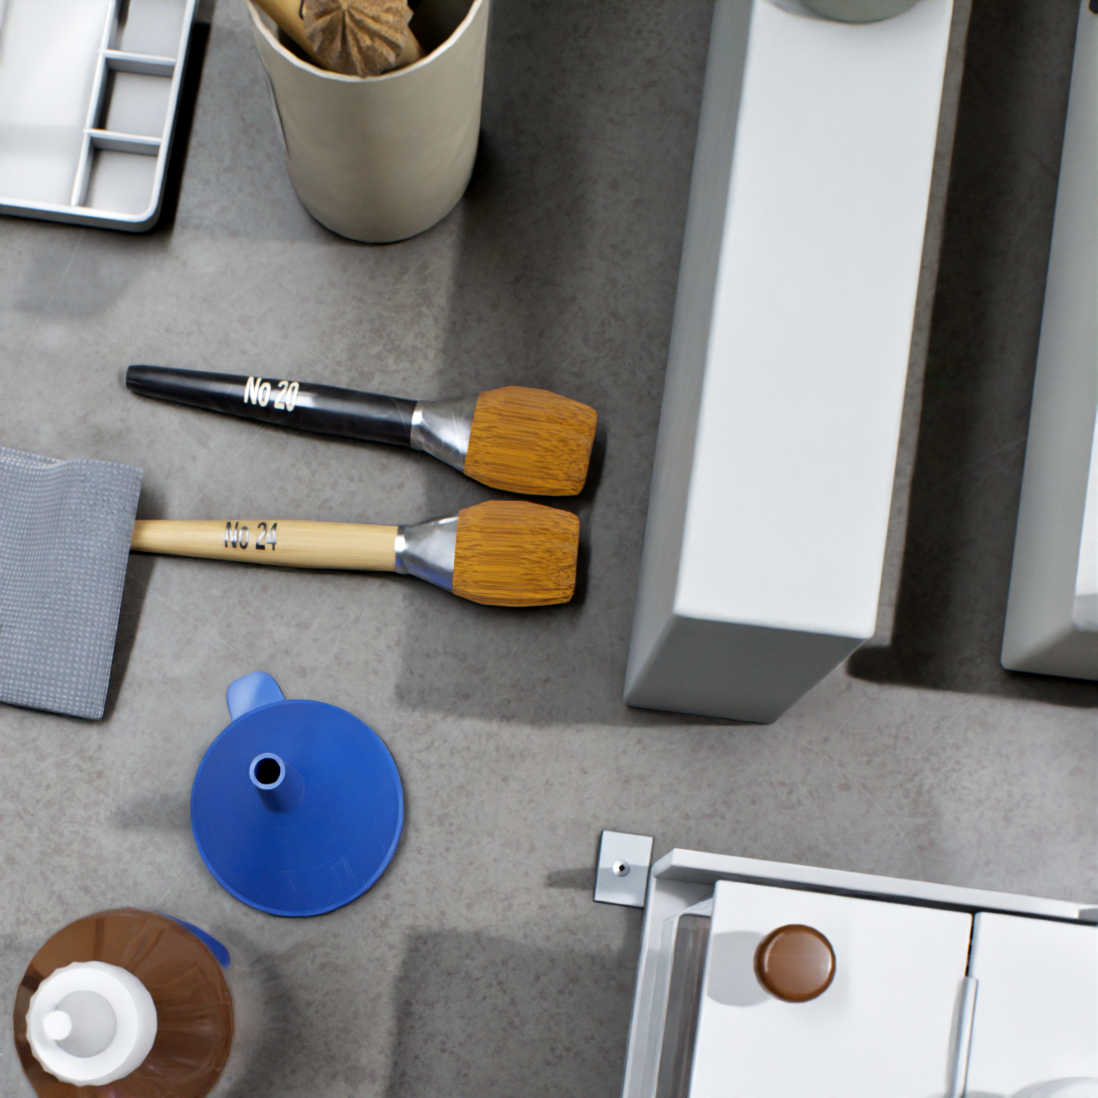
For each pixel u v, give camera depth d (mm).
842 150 435
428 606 574
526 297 578
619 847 560
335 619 576
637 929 561
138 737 580
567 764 566
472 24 475
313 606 577
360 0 386
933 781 555
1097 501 487
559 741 567
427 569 558
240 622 579
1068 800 551
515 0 585
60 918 578
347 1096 566
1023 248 563
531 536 552
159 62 582
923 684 557
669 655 479
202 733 578
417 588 575
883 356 431
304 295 585
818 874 495
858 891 497
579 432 555
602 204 577
